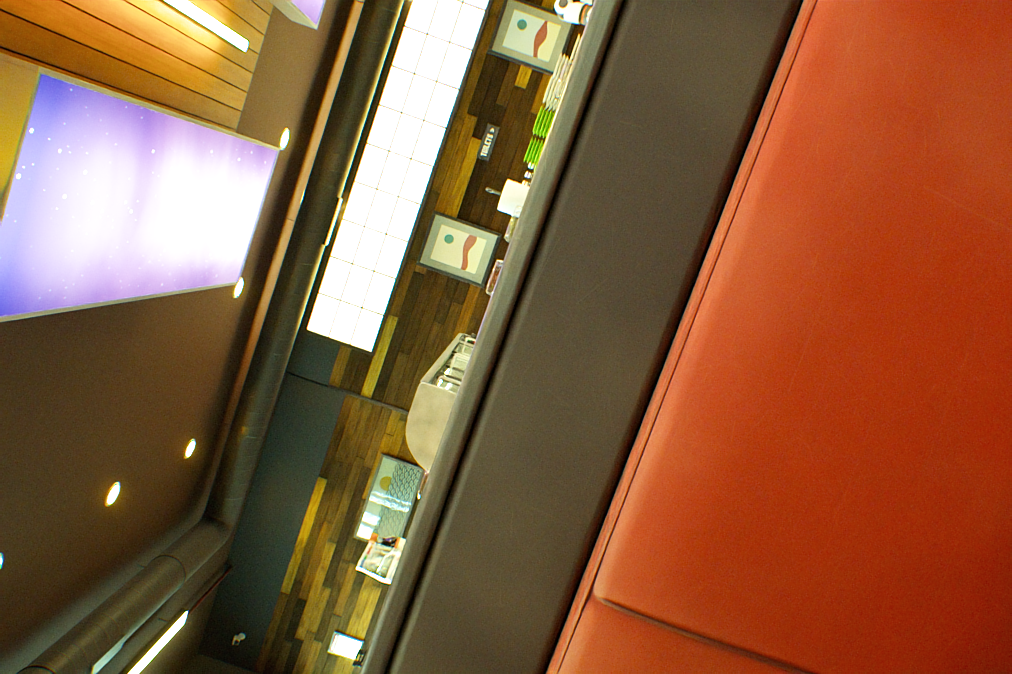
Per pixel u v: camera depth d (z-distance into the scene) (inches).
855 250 27.53
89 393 185.94
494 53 296.02
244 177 197.30
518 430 30.04
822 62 27.02
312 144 283.02
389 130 299.25
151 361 213.47
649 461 29.03
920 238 27.44
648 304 29.35
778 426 28.36
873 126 27.00
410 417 135.95
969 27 26.51
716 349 28.27
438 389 135.25
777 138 27.48
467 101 299.38
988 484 28.47
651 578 29.27
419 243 306.51
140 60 157.51
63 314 163.46
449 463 30.17
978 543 28.76
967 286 27.60
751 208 27.78
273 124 240.12
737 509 28.79
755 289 27.91
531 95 298.74
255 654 378.82
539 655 31.13
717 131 28.54
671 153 28.66
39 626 202.78
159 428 235.32
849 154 27.16
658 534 29.10
